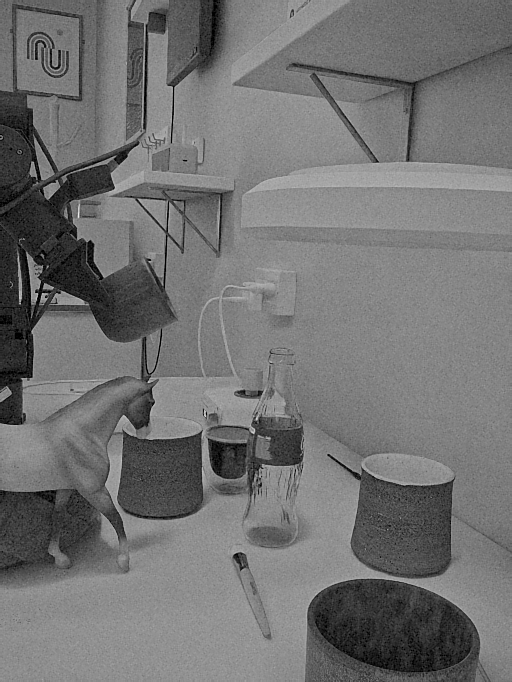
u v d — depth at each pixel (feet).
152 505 2.003
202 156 5.110
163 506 2.006
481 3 1.613
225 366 4.591
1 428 1.521
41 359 7.083
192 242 5.447
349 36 1.913
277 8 3.663
